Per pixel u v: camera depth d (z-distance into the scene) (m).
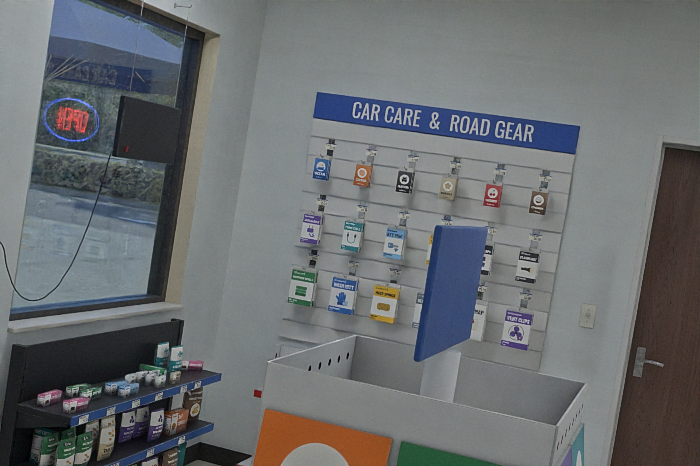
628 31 5.028
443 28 5.322
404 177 5.256
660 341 5.130
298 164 5.576
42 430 4.021
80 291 11.416
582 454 0.875
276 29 5.619
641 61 5.009
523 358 5.169
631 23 5.024
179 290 5.247
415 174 5.348
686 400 5.090
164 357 4.862
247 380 5.670
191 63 5.177
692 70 4.934
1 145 3.705
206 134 5.212
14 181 3.810
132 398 4.274
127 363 4.673
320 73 5.537
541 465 0.694
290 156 5.591
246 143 5.674
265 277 5.637
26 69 3.767
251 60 5.569
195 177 5.219
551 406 0.904
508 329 5.078
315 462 0.738
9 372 3.916
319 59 5.539
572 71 5.114
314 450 0.740
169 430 4.719
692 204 5.083
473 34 5.272
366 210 5.427
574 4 5.111
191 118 5.213
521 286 5.172
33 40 3.778
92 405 4.058
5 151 3.732
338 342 0.911
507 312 5.080
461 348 5.269
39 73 3.844
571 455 0.797
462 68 5.290
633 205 5.020
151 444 4.535
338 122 5.483
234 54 5.362
